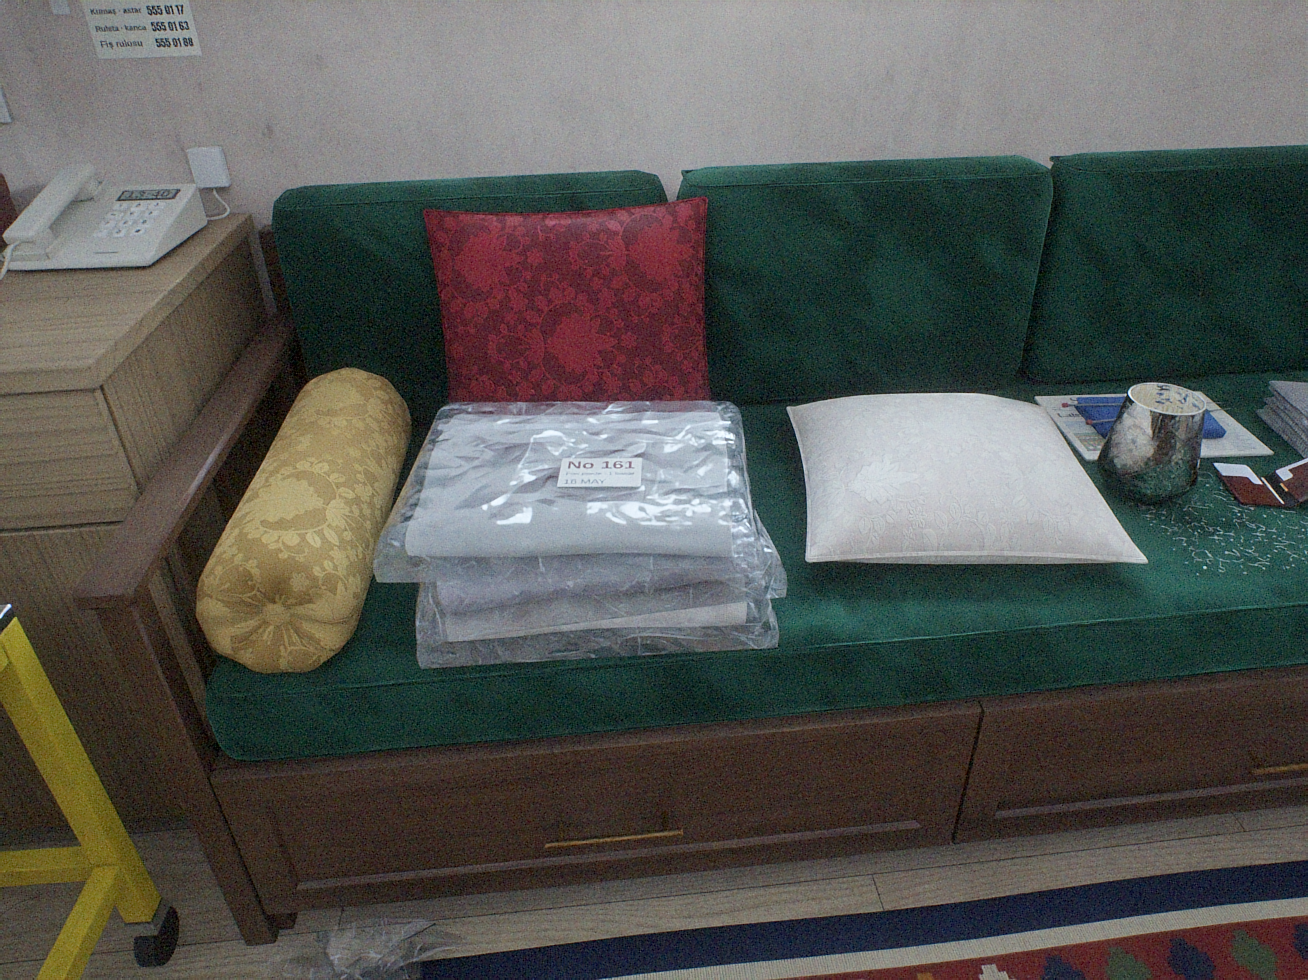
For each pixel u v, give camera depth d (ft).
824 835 3.915
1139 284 4.820
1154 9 4.750
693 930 3.919
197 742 3.310
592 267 4.080
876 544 3.612
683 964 3.790
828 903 4.035
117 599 2.863
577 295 4.067
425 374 4.666
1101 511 3.654
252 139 4.627
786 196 4.400
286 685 3.260
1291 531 3.921
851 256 4.575
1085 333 4.940
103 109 4.481
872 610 3.531
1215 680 3.717
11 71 4.354
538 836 3.750
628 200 4.336
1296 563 3.728
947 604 3.552
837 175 4.436
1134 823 4.104
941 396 4.298
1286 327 5.051
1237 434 4.620
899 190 4.443
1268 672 3.750
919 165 4.511
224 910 4.050
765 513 4.120
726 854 3.904
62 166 4.596
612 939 3.909
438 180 4.413
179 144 4.602
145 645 3.008
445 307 4.220
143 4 4.263
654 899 4.068
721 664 3.372
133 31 4.316
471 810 3.626
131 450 3.404
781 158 4.958
